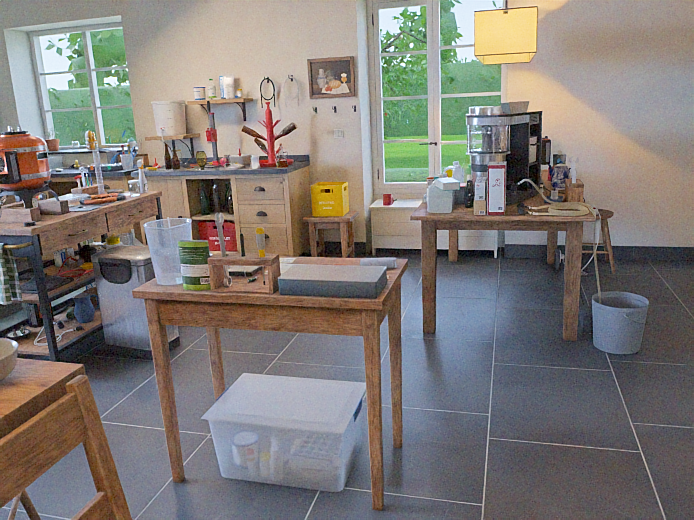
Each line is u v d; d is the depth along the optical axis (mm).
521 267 4939
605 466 2286
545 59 4770
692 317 3696
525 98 4886
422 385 3015
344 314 1952
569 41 4690
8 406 1045
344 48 5165
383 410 2793
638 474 2226
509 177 3678
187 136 5506
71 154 6174
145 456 2513
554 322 3738
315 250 5232
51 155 6243
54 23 5863
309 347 3553
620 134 4768
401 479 2279
